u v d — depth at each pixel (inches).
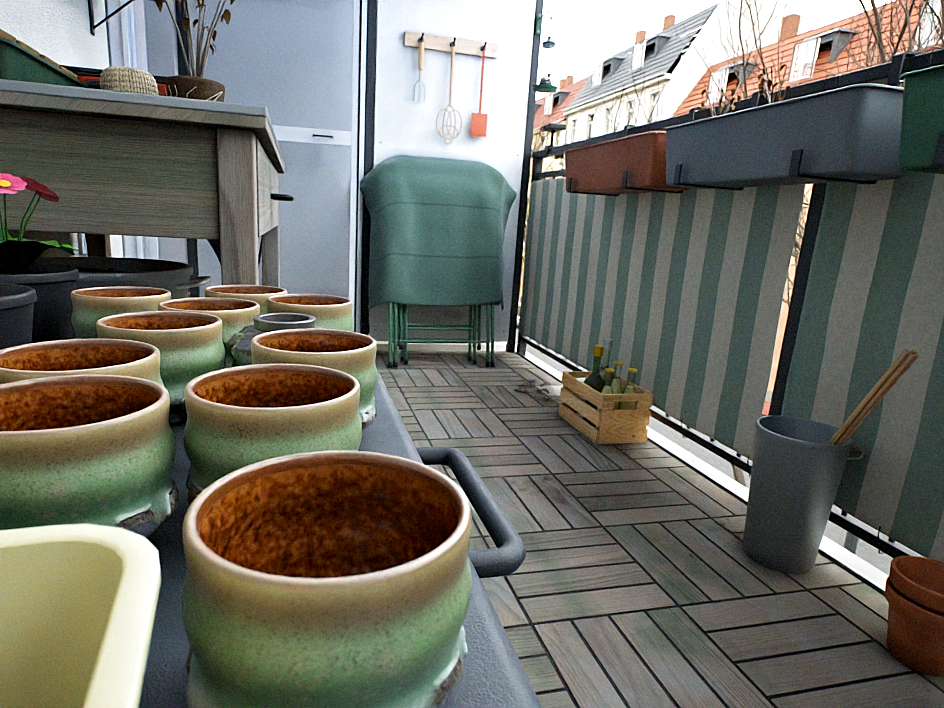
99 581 5.27
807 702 35.58
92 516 8.41
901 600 38.42
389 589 5.20
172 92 32.77
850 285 49.75
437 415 83.58
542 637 39.78
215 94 33.35
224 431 9.34
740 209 62.06
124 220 26.32
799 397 54.81
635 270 81.49
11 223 25.28
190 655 6.48
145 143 25.79
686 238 70.69
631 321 82.52
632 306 82.28
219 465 9.42
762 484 49.24
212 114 25.36
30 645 5.29
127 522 8.76
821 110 43.31
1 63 24.31
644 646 39.52
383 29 106.08
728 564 50.03
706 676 37.17
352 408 10.36
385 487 7.75
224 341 17.91
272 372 11.92
